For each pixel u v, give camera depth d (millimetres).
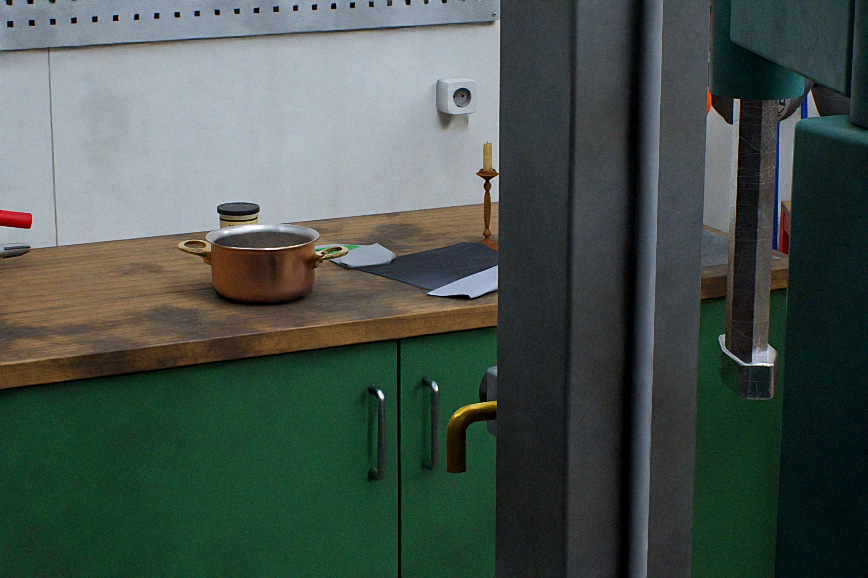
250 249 3241
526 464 1366
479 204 4036
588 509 1331
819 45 1507
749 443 3616
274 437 3206
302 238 3385
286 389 3196
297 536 3263
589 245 1286
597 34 1254
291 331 3157
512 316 1361
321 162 3883
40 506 3062
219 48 3743
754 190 1815
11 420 3011
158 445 3123
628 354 1318
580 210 1277
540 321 1326
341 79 3863
